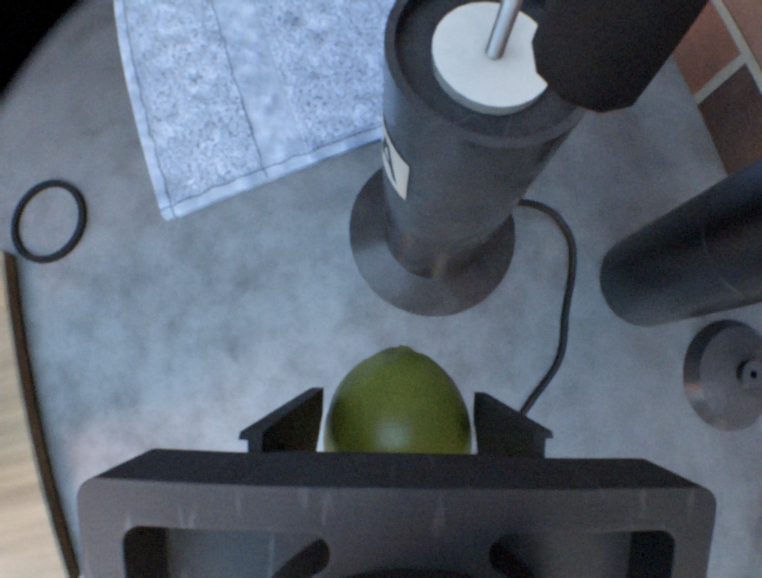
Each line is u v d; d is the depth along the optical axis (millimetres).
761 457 284
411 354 167
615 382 275
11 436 222
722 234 170
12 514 220
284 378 253
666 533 71
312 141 257
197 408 247
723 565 278
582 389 272
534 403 268
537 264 273
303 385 254
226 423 248
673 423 278
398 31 115
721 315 285
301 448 127
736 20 266
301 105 257
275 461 74
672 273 208
